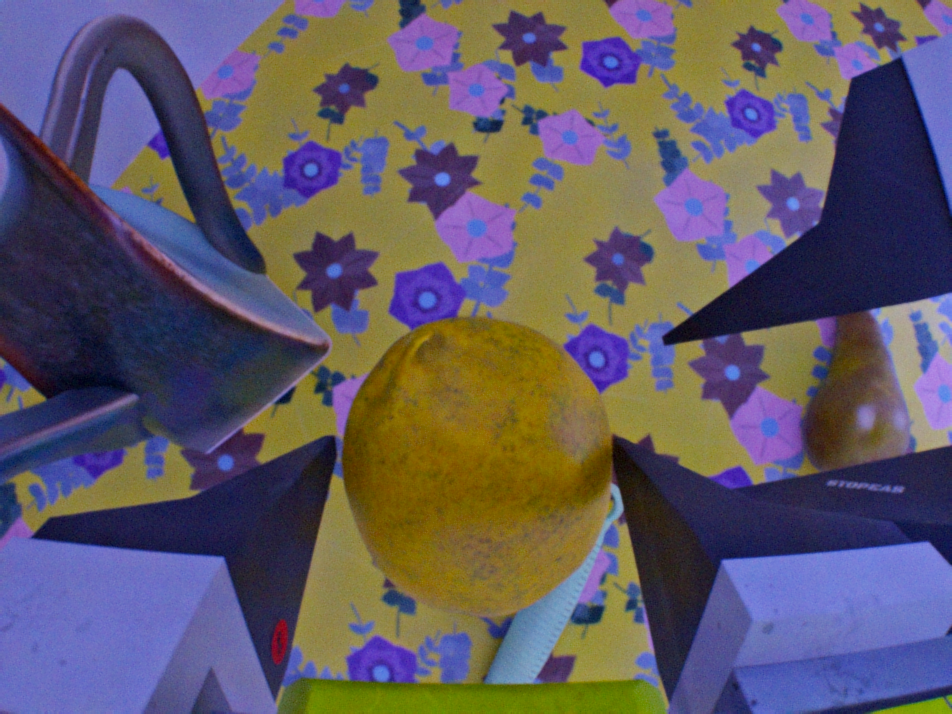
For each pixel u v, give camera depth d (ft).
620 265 1.098
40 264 0.438
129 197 0.660
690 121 1.170
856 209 0.257
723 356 1.067
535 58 1.190
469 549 0.365
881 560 0.229
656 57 1.202
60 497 0.978
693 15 1.233
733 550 0.253
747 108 1.183
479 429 0.354
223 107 1.149
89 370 0.591
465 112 1.157
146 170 1.116
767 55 1.218
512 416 0.362
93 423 0.603
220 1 1.052
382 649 0.947
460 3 1.217
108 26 0.500
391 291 1.075
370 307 1.068
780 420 1.045
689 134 1.163
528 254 1.097
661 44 1.210
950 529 0.257
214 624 0.221
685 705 0.264
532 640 0.888
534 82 1.177
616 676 0.946
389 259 1.088
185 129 0.674
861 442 0.852
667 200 1.129
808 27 1.244
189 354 0.678
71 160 0.497
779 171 1.153
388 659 0.944
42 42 0.773
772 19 1.243
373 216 1.105
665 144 1.156
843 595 0.212
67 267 0.462
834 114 1.192
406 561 0.389
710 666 0.239
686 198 1.132
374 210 1.107
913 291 0.245
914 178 0.231
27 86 0.797
